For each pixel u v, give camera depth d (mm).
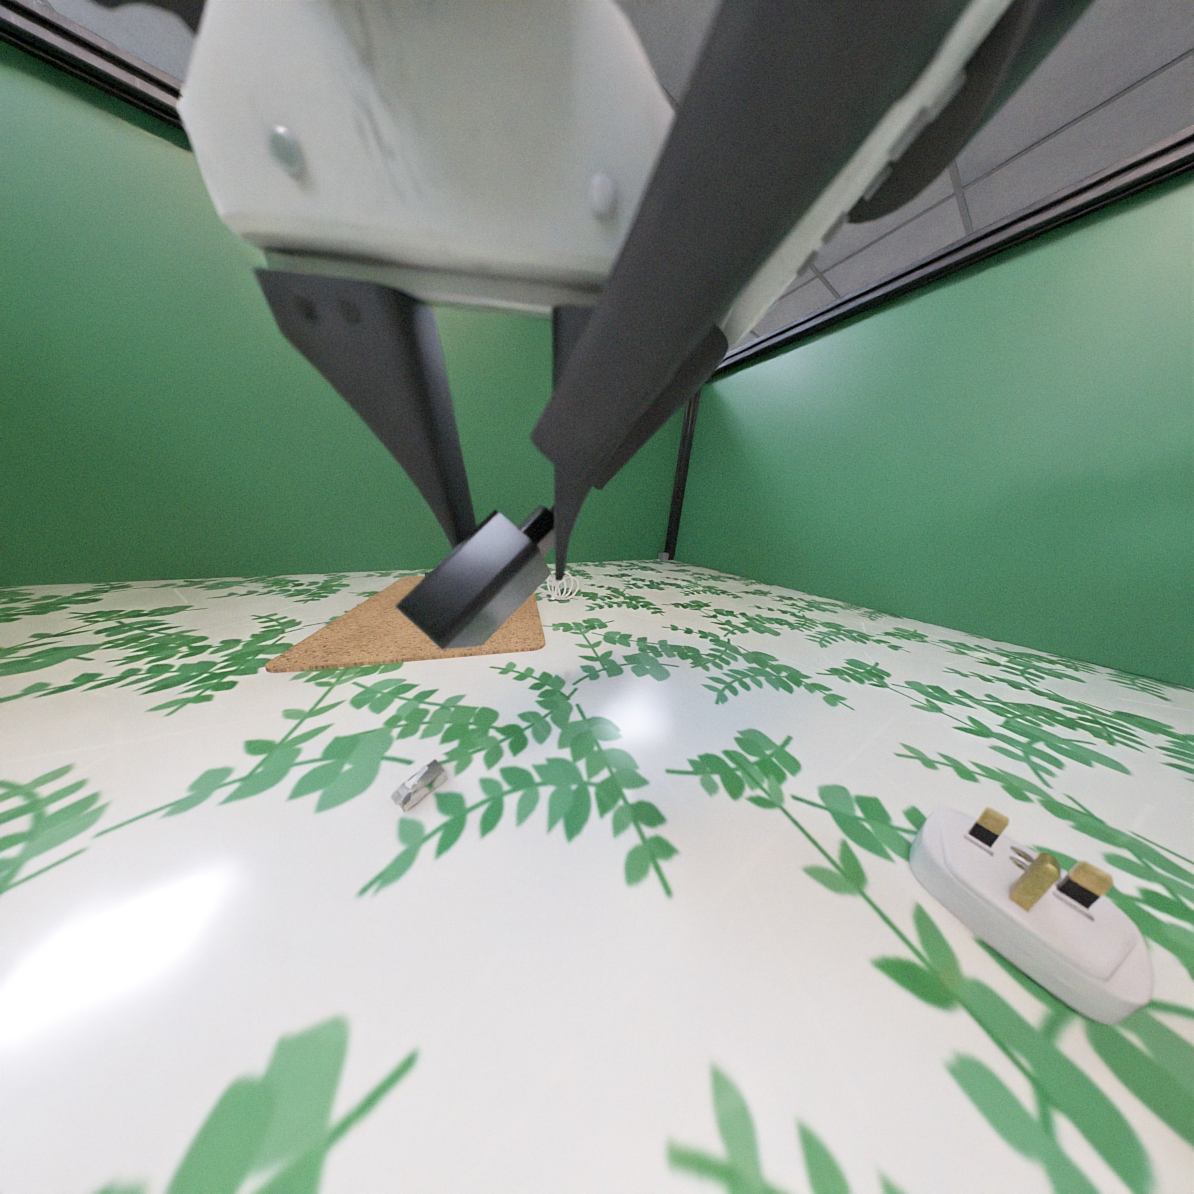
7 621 276
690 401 856
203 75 51
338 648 266
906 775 177
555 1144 67
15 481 340
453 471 104
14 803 127
